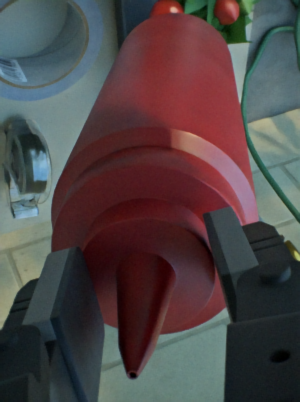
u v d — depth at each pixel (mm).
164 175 145
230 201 149
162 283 138
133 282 136
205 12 479
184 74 202
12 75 525
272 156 1868
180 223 141
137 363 119
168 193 147
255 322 78
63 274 126
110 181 147
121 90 194
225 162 159
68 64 532
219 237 123
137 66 214
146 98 178
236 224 127
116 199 149
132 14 568
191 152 157
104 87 220
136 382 1358
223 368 1383
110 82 216
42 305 115
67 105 611
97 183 148
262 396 64
